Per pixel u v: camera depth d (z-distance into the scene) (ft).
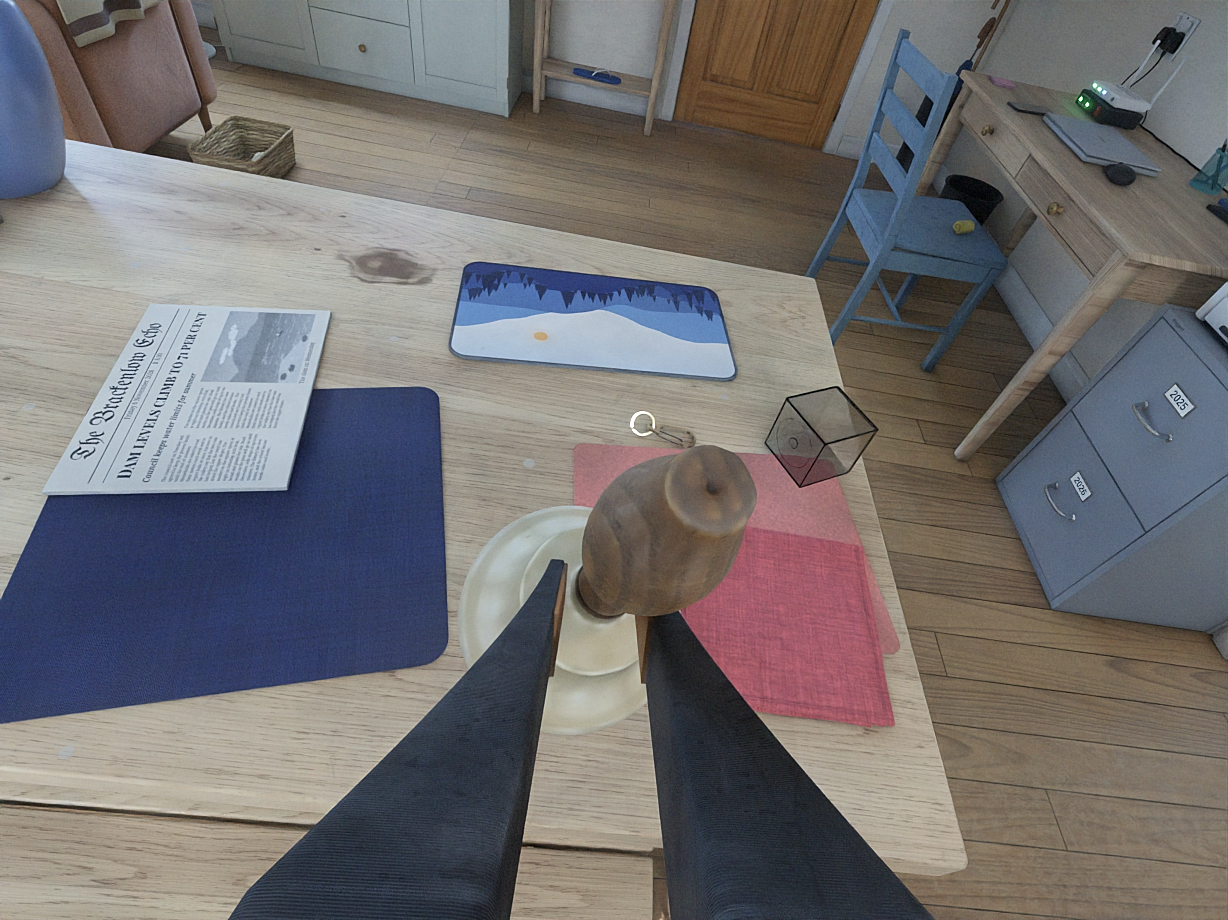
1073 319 5.139
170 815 2.252
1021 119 6.354
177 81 7.200
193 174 3.080
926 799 1.674
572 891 2.253
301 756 1.495
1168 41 6.742
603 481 2.206
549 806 1.513
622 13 10.234
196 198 2.949
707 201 9.479
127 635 1.604
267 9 9.325
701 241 8.626
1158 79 6.952
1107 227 4.829
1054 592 5.371
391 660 1.674
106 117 6.327
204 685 1.557
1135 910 3.900
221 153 7.694
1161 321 4.748
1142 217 5.040
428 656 1.698
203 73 7.595
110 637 1.594
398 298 2.707
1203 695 5.049
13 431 1.951
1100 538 4.993
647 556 0.291
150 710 1.506
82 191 2.836
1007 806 4.195
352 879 0.196
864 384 7.068
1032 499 5.794
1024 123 6.276
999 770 4.350
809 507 2.288
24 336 2.214
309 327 2.459
